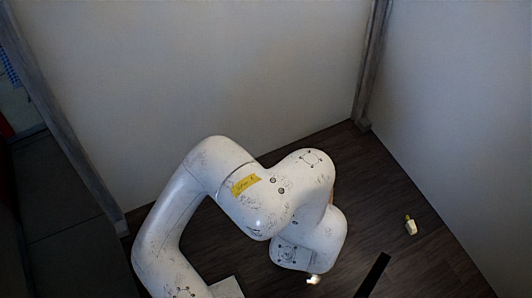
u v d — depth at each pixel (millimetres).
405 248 924
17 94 1843
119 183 903
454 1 669
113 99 726
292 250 735
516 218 714
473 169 793
